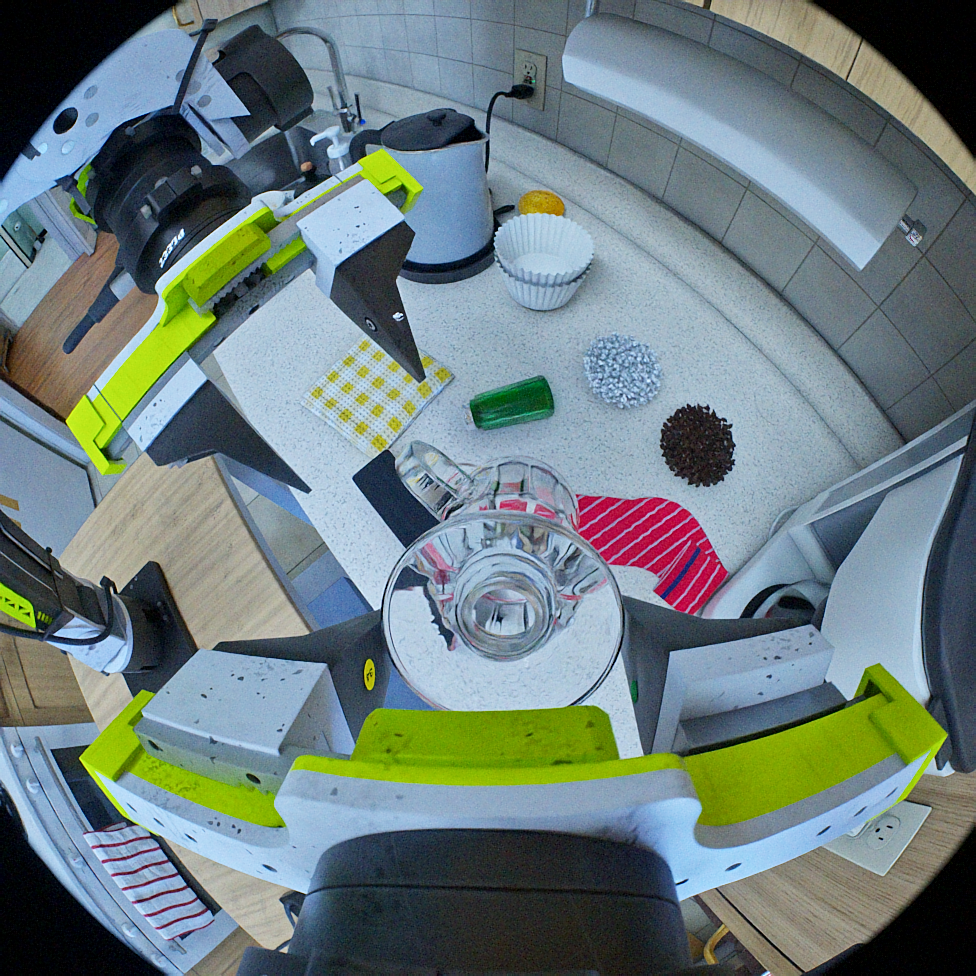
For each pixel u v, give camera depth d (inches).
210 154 31.38
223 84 3.51
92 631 10.86
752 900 8.66
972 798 3.69
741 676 2.80
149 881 17.87
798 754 2.25
